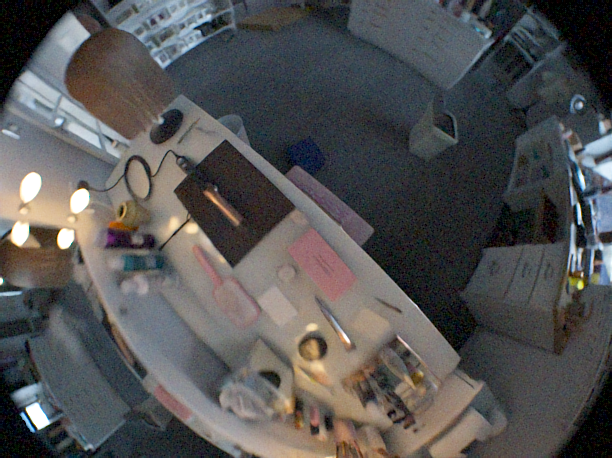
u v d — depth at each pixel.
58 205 0.191
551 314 0.322
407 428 0.275
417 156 1.237
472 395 0.279
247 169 0.437
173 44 1.040
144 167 0.436
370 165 1.227
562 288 0.291
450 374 0.423
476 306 1.023
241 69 1.292
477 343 1.026
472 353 1.000
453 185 1.227
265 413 0.259
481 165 1.248
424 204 1.213
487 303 0.866
